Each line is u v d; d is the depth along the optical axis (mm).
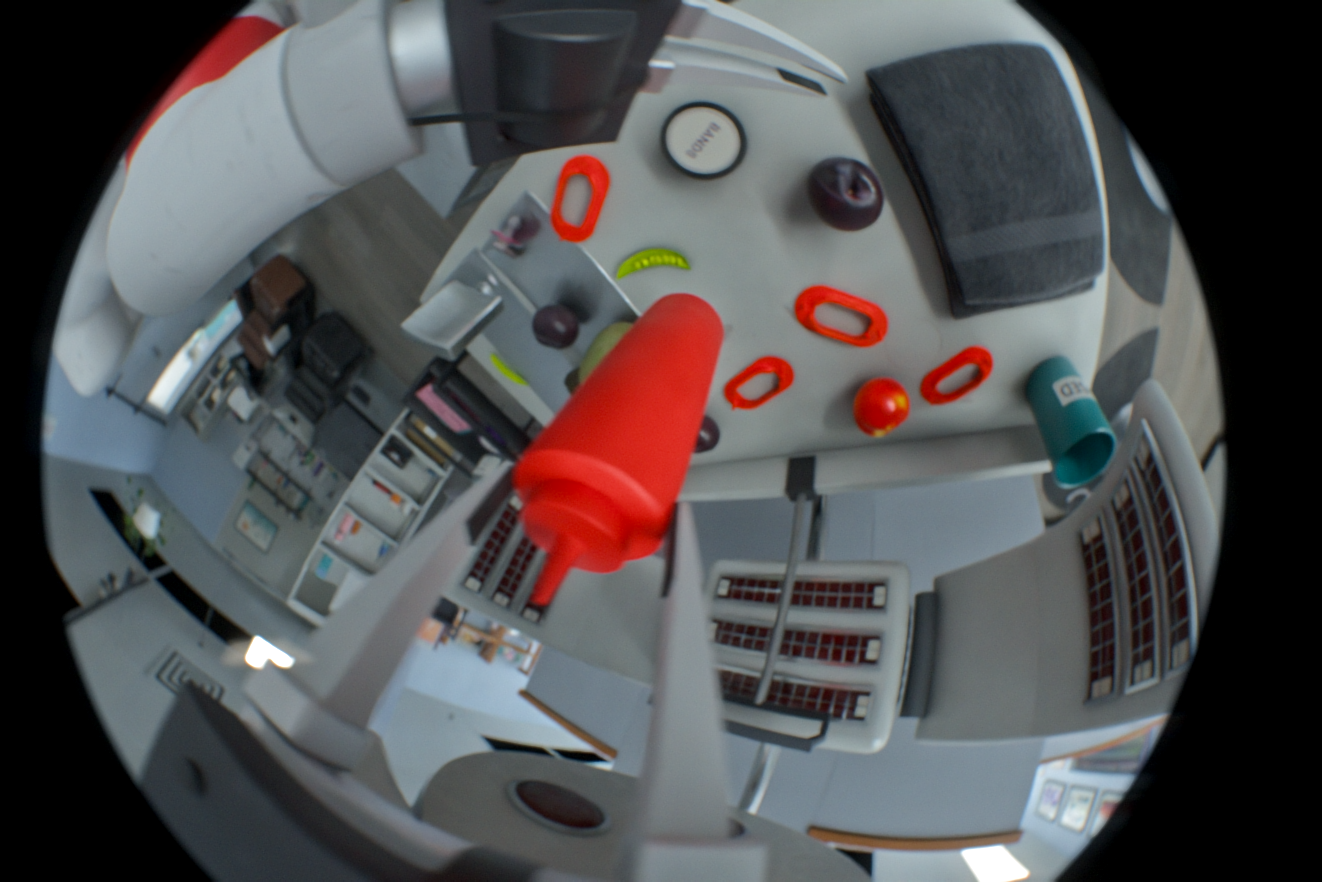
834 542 711
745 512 932
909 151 116
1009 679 138
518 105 61
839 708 262
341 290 1754
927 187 127
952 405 279
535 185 269
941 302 209
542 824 144
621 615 510
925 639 255
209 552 1833
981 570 237
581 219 292
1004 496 458
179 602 810
